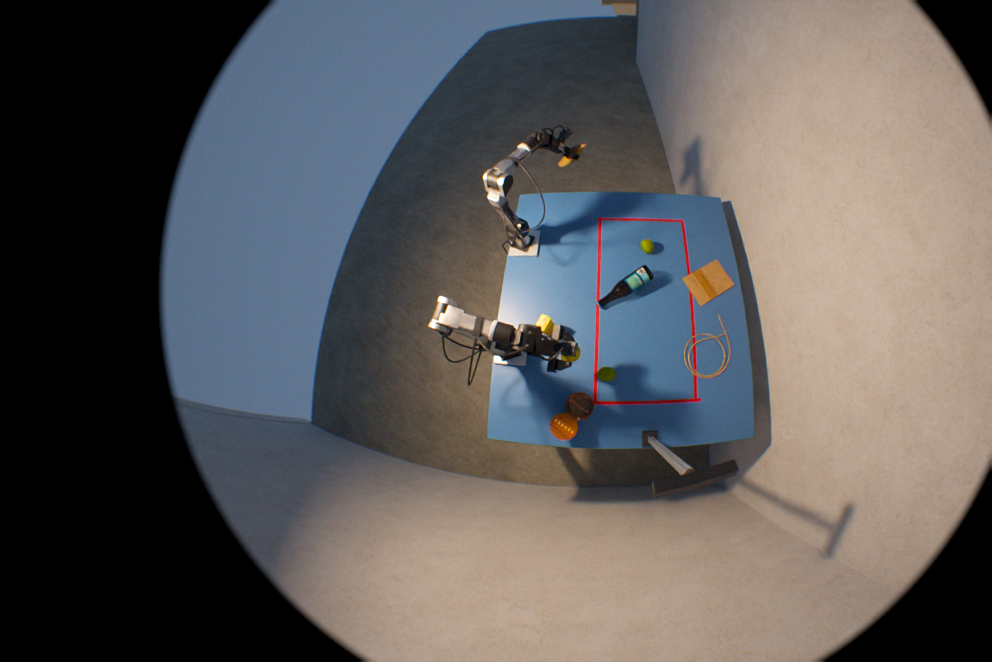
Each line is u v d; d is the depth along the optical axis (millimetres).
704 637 260
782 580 383
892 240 414
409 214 2577
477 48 4682
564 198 1351
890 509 267
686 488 405
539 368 1043
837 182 591
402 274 2290
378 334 2067
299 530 337
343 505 669
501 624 329
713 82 1301
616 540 866
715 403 959
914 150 281
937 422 228
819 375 712
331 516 539
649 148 2753
